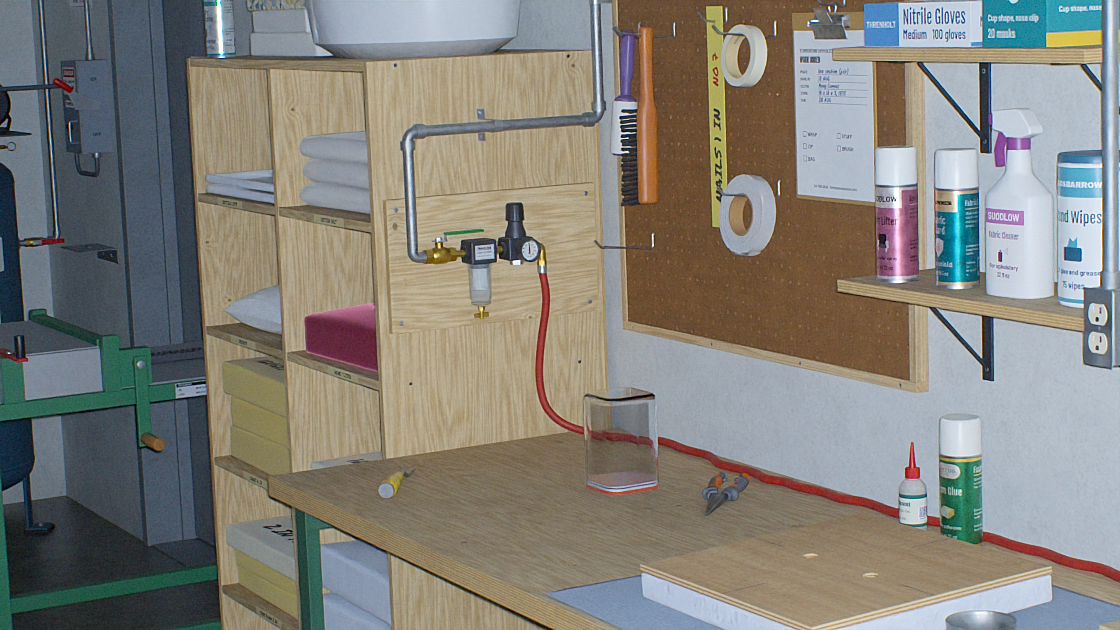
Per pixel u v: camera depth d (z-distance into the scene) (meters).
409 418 4.336
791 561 3.188
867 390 3.799
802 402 3.973
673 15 4.169
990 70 3.433
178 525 7.382
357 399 4.816
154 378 5.454
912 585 3.020
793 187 3.887
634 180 4.199
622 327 4.502
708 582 3.115
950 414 3.464
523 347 4.444
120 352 5.326
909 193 3.394
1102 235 2.900
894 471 3.756
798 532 3.345
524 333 4.442
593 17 4.360
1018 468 3.476
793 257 3.909
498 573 3.414
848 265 3.770
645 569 3.229
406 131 4.192
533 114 4.398
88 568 7.081
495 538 3.634
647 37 4.127
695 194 4.167
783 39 3.867
